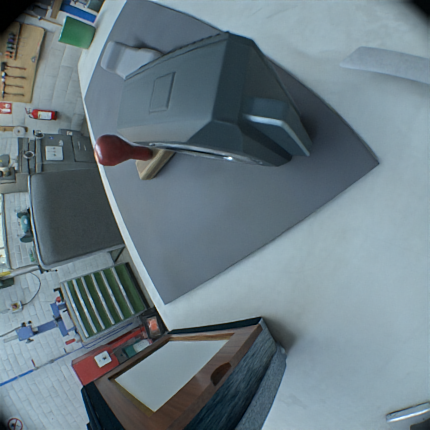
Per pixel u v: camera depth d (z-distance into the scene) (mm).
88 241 542
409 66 51
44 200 492
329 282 115
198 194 165
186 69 51
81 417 1052
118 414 76
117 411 79
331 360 120
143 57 126
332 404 121
